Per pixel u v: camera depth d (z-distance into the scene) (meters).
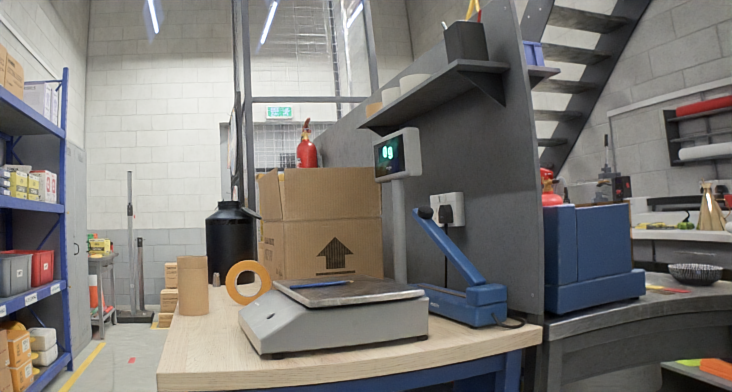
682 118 2.263
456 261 1.002
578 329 0.804
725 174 2.118
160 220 6.145
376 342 0.875
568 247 0.853
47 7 4.489
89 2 6.379
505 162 0.963
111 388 2.961
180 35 6.449
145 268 6.059
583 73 3.209
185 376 0.747
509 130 0.944
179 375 0.746
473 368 0.818
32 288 2.846
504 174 0.968
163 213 6.158
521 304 0.884
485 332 0.838
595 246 0.859
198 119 6.331
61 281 3.274
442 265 1.266
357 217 1.377
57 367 2.959
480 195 1.072
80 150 4.239
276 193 1.412
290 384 0.757
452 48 0.985
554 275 0.860
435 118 1.304
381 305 0.836
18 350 2.409
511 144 0.938
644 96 2.605
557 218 0.861
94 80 6.294
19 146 3.568
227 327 1.096
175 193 6.198
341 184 1.374
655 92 2.514
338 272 1.354
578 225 0.861
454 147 1.199
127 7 6.447
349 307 0.831
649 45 2.532
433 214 1.277
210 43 6.465
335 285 0.981
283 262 1.356
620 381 0.923
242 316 1.022
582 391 0.961
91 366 3.458
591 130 3.178
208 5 6.529
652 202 2.362
